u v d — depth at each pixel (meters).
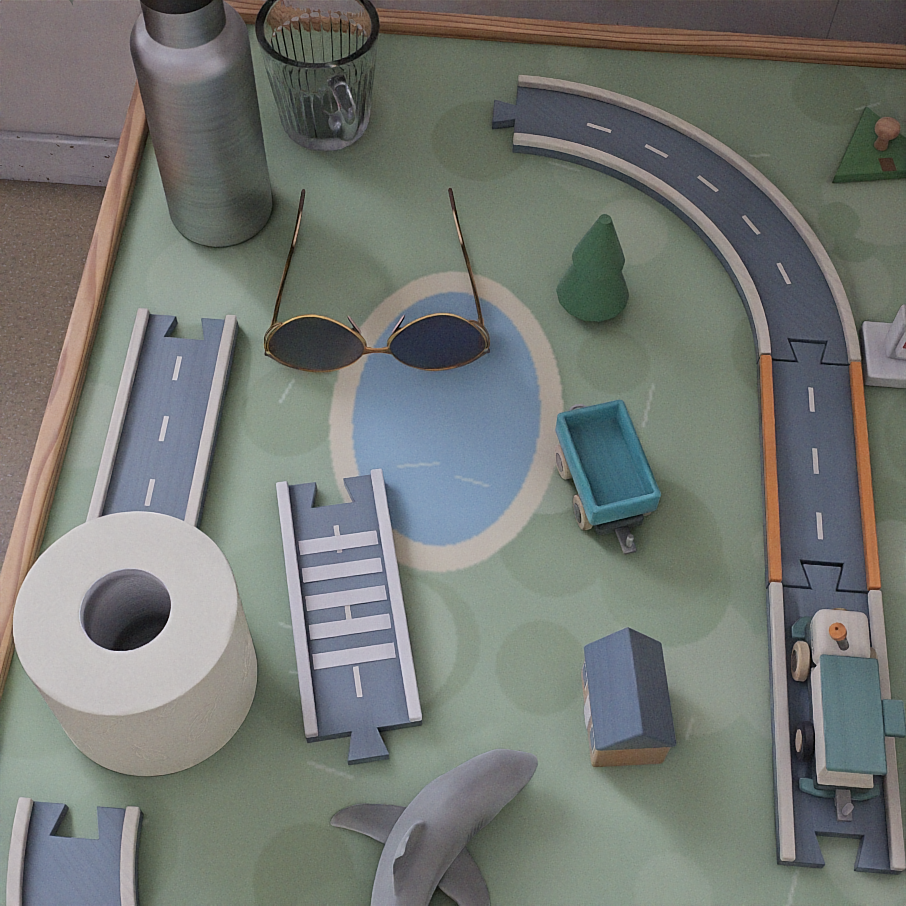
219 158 0.851
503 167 0.969
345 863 0.720
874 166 0.964
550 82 0.993
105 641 0.738
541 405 0.867
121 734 0.682
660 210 0.951
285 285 0.912
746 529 0.825
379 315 0.901
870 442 0.858
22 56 1.407
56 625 0.683
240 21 0.809
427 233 0.937
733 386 0.877
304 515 0.816
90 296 0.890
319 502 0.829
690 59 1.027
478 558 0.812
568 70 1.018
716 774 0.747
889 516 0.831
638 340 0.894
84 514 0.822
